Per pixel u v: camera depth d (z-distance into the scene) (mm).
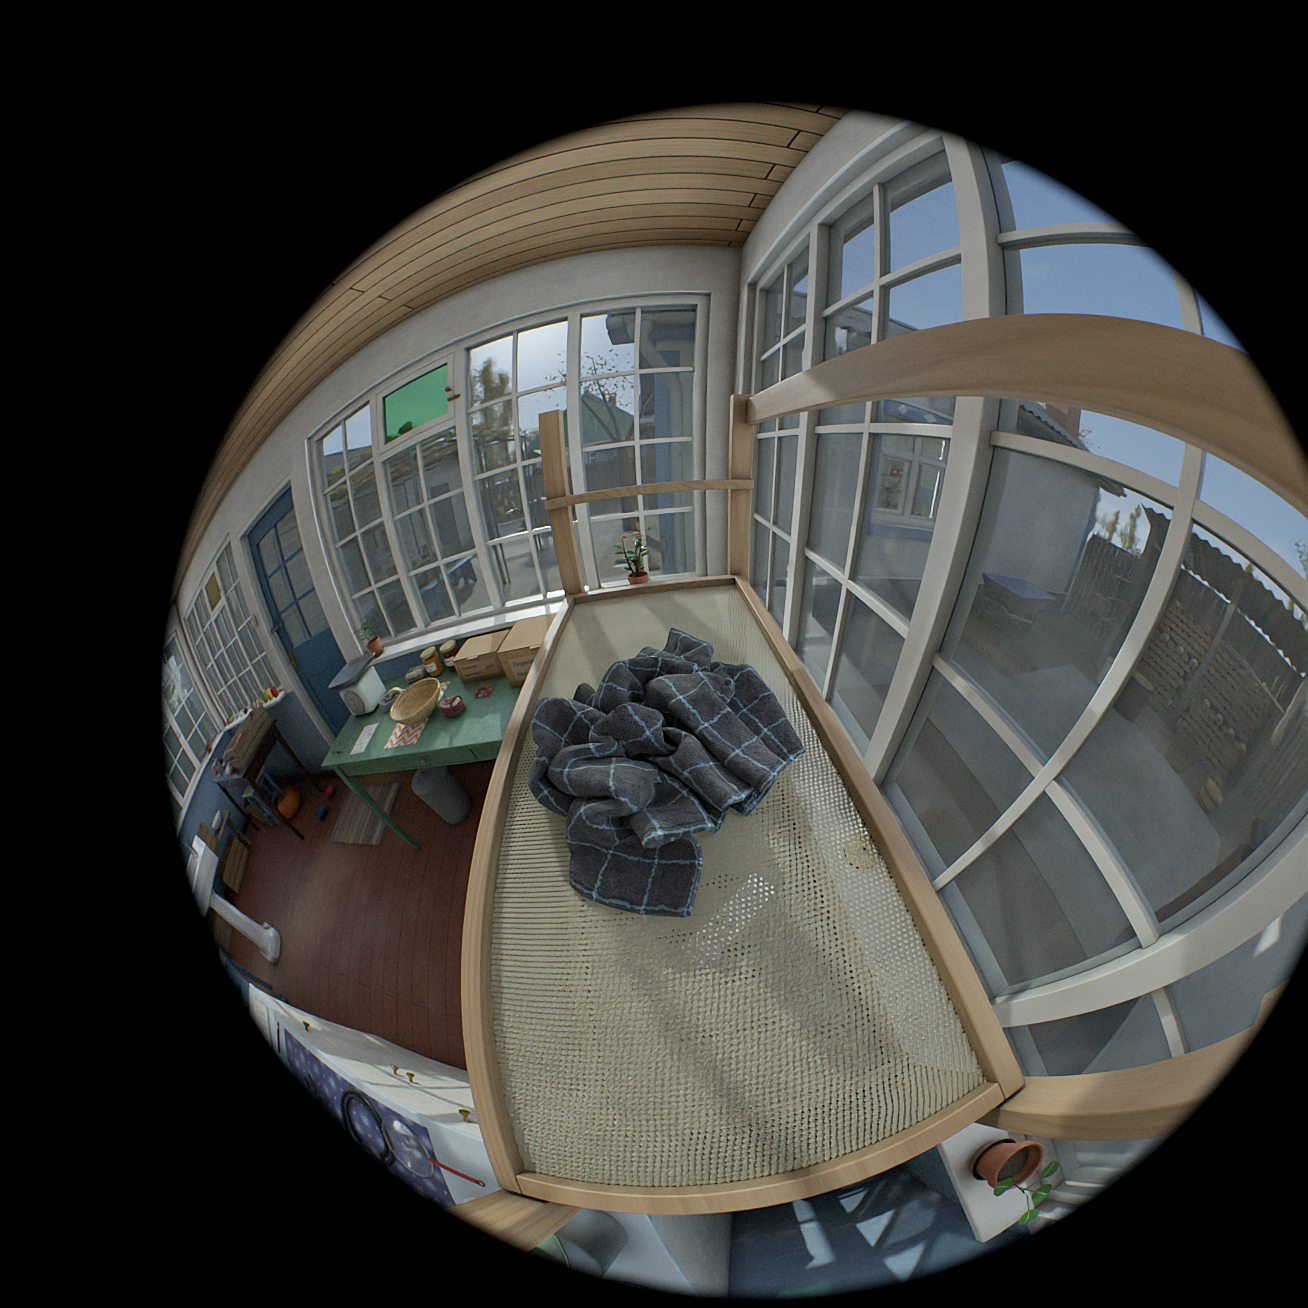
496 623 1172
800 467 682
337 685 685
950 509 326
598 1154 61
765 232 329
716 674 353
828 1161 71
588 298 520
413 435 595
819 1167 66
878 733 578
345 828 1007
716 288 618
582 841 236
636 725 278
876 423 420
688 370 881
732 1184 56
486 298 329
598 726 275
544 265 328
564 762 243
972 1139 128
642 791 246
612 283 501
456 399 602
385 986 510
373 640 974
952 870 426
